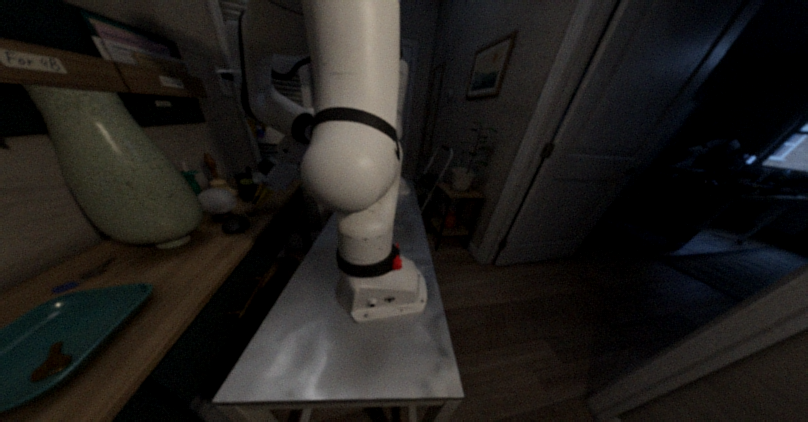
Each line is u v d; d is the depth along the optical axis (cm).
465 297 131.5
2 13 31.9
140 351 26.0
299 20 32.3
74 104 28.2
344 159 19.0
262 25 32.7
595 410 81.7
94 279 34.8
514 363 97.8
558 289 147.1
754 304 48.3
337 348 34.4
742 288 170.2
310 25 19.8
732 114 359.2
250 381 29.2
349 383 30.2
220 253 43.6
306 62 62.4
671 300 148.8
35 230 35.6
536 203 132.9
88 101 29.0
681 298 151.9
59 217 38.5
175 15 62.7
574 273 166.0
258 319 81.9
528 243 157.8
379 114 22.0
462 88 190.7
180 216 39.9
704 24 95.1
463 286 140.1
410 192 108.6
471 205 176.2
